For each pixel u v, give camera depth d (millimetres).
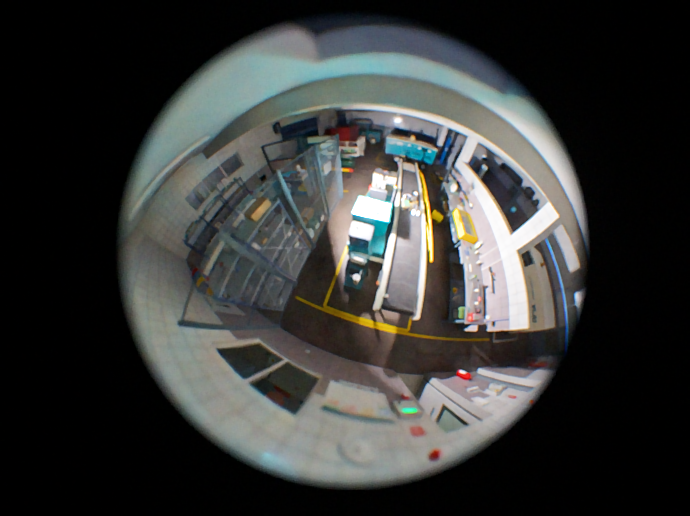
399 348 2209
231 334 1023
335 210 4268
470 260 2252
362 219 2558
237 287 1406
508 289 1171
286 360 1307
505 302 1154
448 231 3541
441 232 3762
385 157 6899
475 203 2631
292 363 1301
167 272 638
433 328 2353
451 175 3869
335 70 341
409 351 2147
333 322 2568
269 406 380
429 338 2243
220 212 2429
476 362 1589
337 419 485
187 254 1686
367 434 330
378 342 2317
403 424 424
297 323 2528
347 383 1131
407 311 1819
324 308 2728
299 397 1173
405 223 2718
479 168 6338
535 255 1241
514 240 1201
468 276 2066
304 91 608
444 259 3257
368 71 364
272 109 769
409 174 3955
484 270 2007
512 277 1139
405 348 2195
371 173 5619
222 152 1844
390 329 2450
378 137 7852
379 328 2477
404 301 1900
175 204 1038
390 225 3353
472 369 1514
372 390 1051
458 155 7714
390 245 2376
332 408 619
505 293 1220
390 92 538
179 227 1316
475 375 1373
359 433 340
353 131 6345
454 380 1208
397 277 2113
